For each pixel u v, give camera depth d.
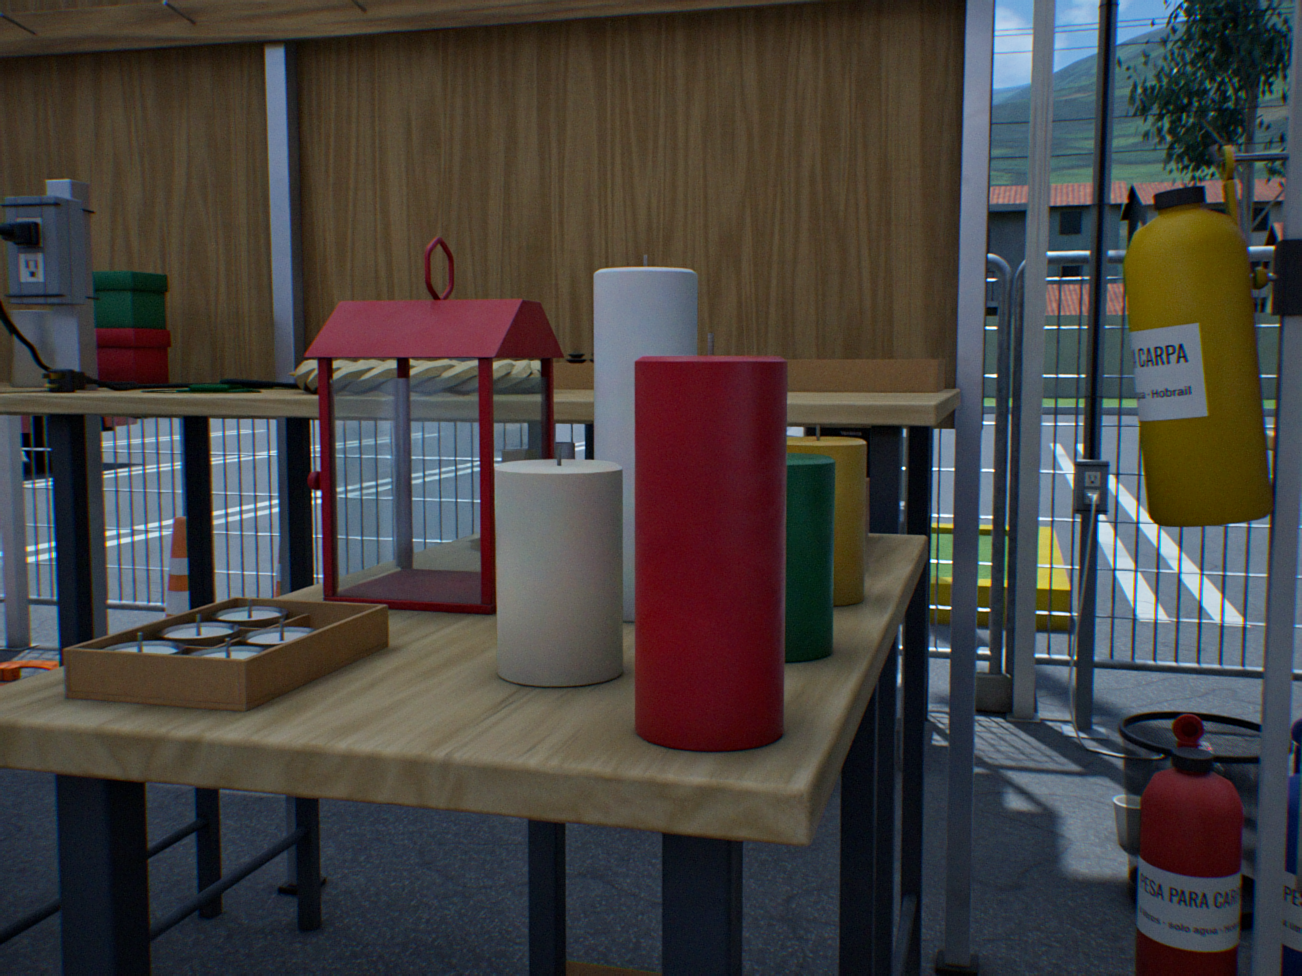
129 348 1.940
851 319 1.888
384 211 2.070
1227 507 1.389
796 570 0.628
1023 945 1.992
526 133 1.995
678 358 0.478
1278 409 1.419
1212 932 1.709
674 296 0.714
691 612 0.483
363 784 0.493
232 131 2.129
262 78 2.106
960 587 1.845
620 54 1.944
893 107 1.845
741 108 1.903
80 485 1.501
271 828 2.484
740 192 1.914
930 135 1.835
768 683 0.494
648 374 0.486
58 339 1.620
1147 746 2.065
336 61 2.068
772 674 0.496
